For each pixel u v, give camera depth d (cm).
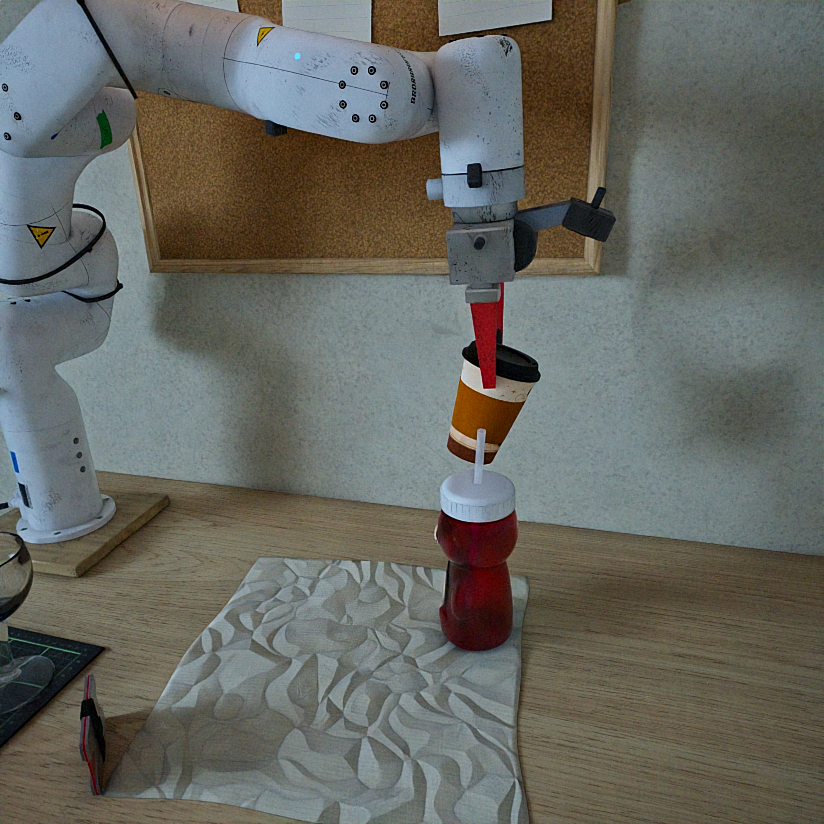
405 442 90.5
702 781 50.5
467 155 55.0
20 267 73.1
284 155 80.2
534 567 78.3
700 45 64.5
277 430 96.5
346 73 50.5
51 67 55.3
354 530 88.1
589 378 79.5
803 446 74.7
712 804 48.7
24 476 83.3
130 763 54.2
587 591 73.5
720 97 65.5
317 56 50.8
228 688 61.7
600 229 56.7
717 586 73.3
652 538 83.2
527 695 59.4
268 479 100.2
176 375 98.6
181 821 49.2
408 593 74.4
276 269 85.2
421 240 78.7
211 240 87.4
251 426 97.7
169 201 87.3
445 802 49.6
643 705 57.8
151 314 96.1
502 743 54.5
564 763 52.5
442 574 77.5
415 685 61.1
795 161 65.4
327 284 85.8
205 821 49.1
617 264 73.9
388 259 80.6
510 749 53.9
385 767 52.8
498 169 55.2
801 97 63.4
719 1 62.8
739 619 67.9
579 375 79.7
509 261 55.2
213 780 52.3
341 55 50.3
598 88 67.1
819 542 78.0
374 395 89.4
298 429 95.3
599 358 78.3
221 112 80.7
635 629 67.2
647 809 48.5
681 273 72.2
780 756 52.3
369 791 50.8
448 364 84.5
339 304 86.2
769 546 80.0
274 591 75.8
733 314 72.1
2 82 57.2
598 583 74.8
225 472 102.4
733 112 65.6
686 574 75.7
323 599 74.0
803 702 57.3
